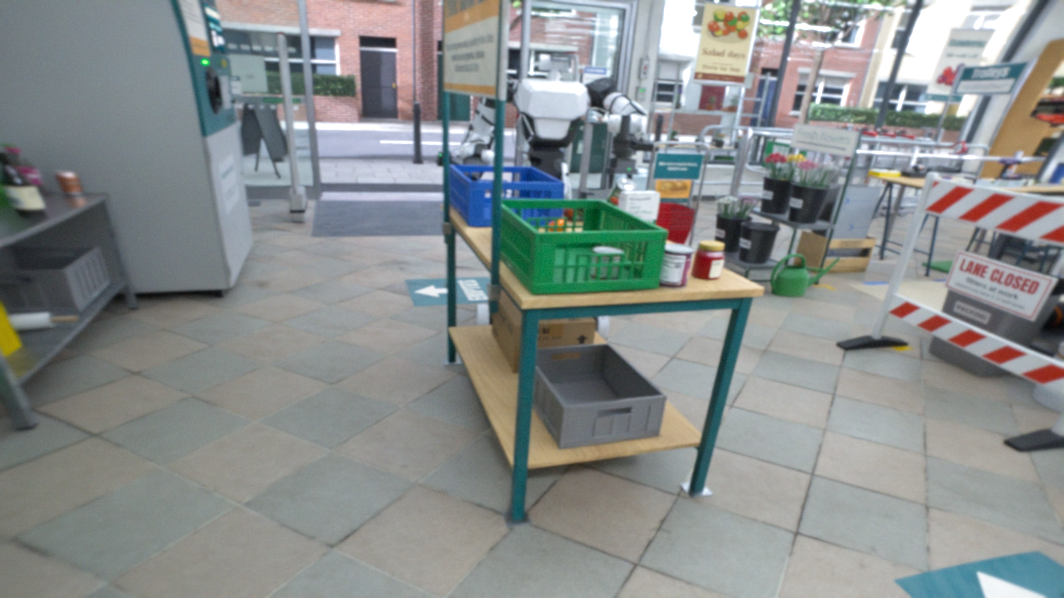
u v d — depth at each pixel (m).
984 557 1.628
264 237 4.318
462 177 1.959
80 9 2.430
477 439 2.038
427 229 4.804
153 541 1.507
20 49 2.448
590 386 2.043
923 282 4.203
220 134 3.067
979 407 2.464
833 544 1.649
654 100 6.993
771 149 5.096
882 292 3.911
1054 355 2.754
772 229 3.719
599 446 1.720
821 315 3.425
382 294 3.333
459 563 1.511
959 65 7.051
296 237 4.363
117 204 2.758
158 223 2.849
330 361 2.525
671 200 6.637
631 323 3.136
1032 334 2.687
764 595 1.462
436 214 5.354
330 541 1.553
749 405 2.374
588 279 1.362
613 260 1.425
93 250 2.622
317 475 1.808
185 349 2.549
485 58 1.359
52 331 2.268
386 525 1.624
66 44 2.462
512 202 1.618
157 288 2.990
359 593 1.400
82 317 2.407
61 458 1.804
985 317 2.676
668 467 1.950
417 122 8.144
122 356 2.452
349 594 1.395
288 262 3.787
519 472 1.582
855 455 2.077
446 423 2.121
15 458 1.803
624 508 1.747
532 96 2.425
